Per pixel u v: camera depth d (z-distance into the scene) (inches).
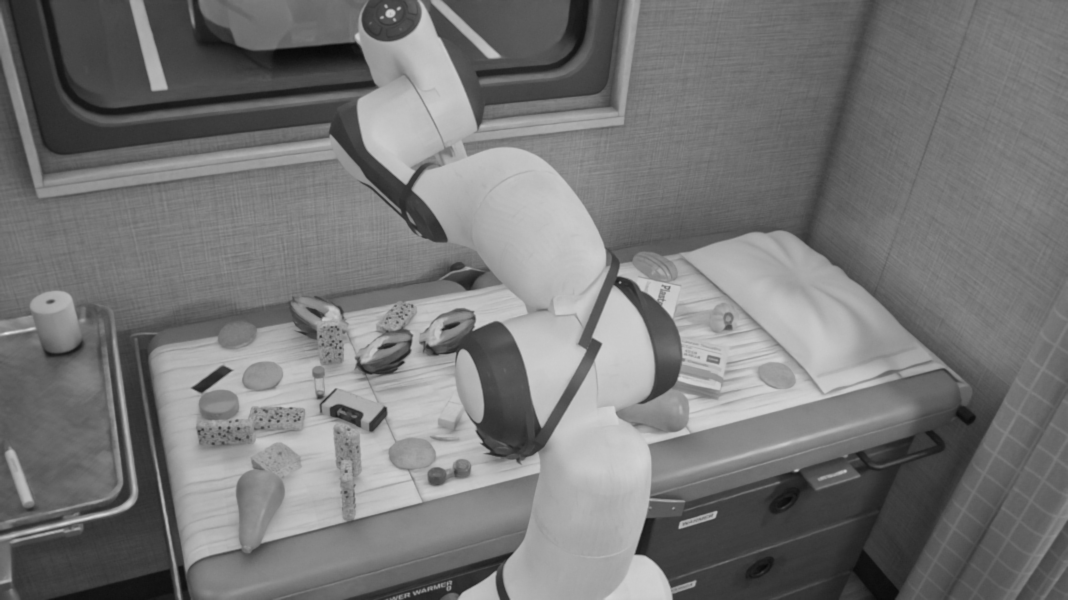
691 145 76.90
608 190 76.39
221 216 64.17
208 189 62.56
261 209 65.08
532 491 54.97
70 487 46.03
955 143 70.33
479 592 39.15
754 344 67.77
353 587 51.14
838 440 61.99
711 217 82.90
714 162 79.04
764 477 61.08
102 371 52.84
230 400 57.80
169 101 59.00
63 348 53.68
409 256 72.61
